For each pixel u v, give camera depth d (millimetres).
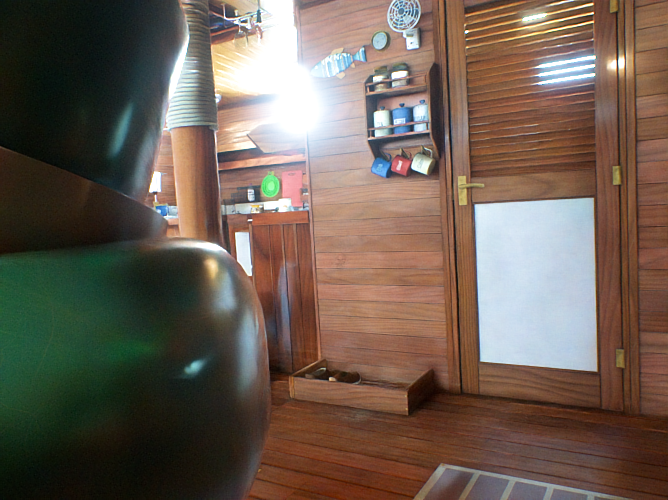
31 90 138
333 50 2911
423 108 2604
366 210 2916
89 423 92
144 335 114
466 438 2241
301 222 3103
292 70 4112
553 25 2390
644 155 2257
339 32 2888
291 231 3173
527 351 2585
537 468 1960
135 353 108
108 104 157
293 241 3173
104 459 94
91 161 155
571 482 1852
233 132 5108
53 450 85
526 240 2536
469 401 2649
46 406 87
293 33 3384
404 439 2268
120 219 156
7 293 103
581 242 2420
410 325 2857
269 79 4322
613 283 2365
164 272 137
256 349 166
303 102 3034
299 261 3166
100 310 112
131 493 99
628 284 2328
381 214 2875
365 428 2403
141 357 109
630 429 2234
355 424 2454
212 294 149
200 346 128
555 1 2368
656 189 2248
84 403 93
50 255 123
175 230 4240
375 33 2759
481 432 2290
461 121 2619
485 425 2358
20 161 129
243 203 5343
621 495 1755
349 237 2984
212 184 1183
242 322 158
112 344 105
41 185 133
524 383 2598
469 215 2646
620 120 2278
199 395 122
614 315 2375
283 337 3280
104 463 94
